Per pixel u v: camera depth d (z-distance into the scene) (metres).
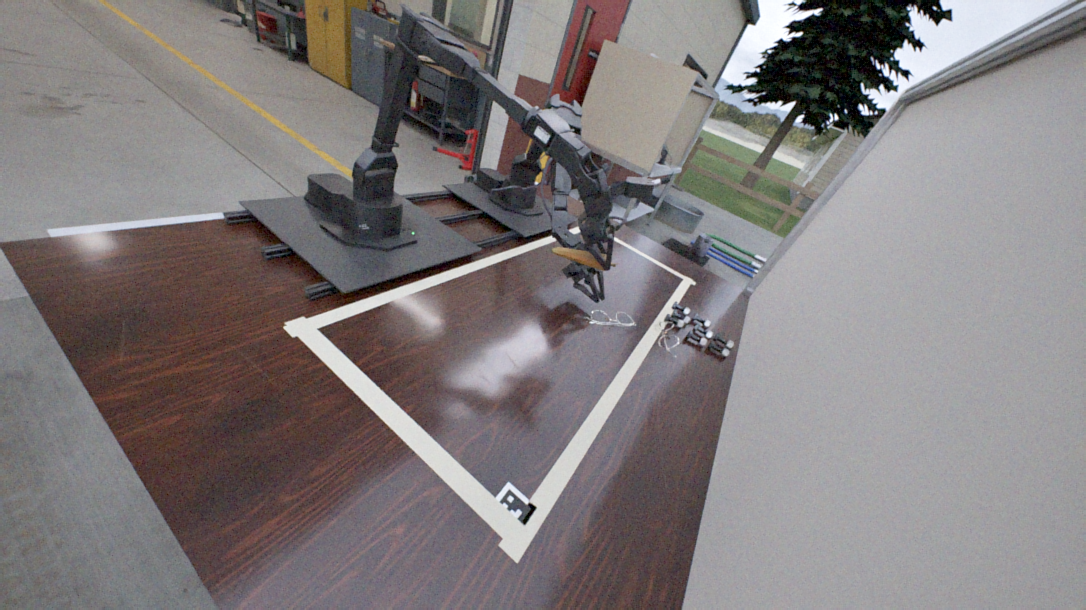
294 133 3.492
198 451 0.388
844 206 0.908
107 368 0.425
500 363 0.643
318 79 5.573
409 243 0.814
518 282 0.890
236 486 0.374
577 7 2.852
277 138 3.267
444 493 0.435
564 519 0.456
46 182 1.867
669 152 4.498
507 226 1.095
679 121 4.315
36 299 0.465
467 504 0.433
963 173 0.458
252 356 0.498
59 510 0.928
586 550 0.435
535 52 2.760
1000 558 0.179
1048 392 0.207
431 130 5.293
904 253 0.467
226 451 0.396
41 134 2.182
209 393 0.440
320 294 0.625
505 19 2.752
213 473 0.377
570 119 0.910
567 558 0.421
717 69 6.836
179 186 2.209
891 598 0.214
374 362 0.556
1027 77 0.464
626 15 3.436
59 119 2.375
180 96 3.323
